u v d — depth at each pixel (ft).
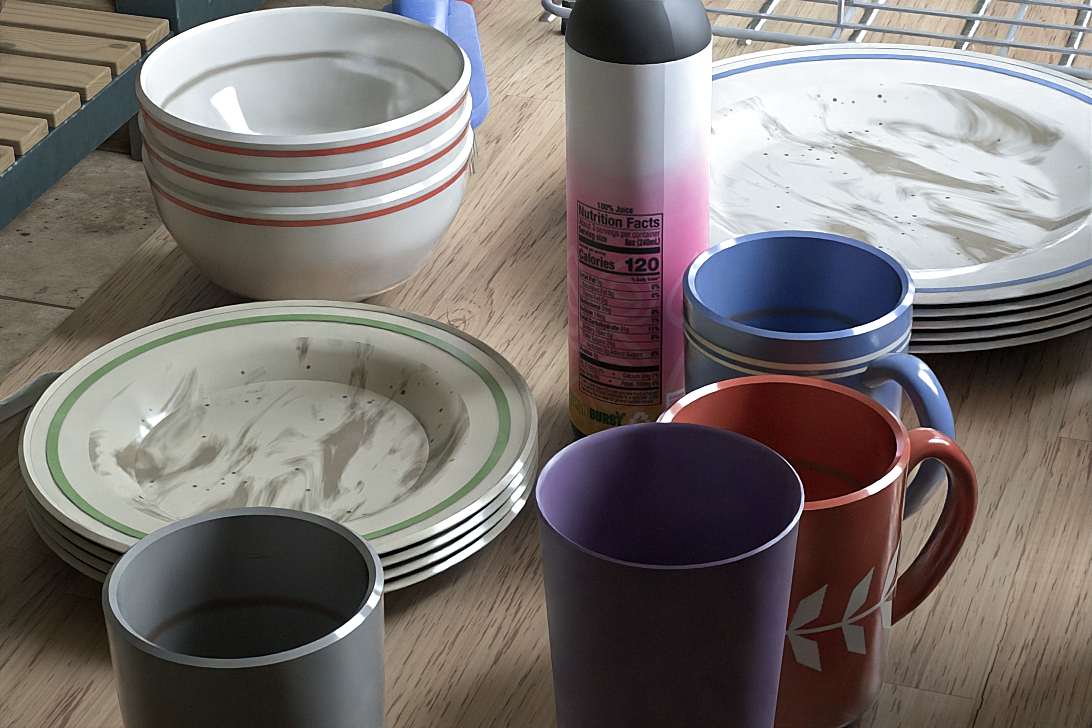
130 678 2.375
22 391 3.313
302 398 3.200
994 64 3.912
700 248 3.076
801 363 2.843
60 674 2.823
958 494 2.755
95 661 2.843
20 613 2.925
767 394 2.754
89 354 3.201
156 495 3.007
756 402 2.757
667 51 2.911
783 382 2.746
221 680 2.318
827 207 3.612
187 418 3.160
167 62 3.543
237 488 3.019
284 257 3.366
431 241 3.468
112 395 3.138
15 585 2.974
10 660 2.847
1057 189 3.647
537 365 3.410
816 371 2.849
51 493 2.932
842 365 2.850
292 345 3.253
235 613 2.583
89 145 10.029
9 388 3.373
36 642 2.876
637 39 2.904
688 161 2.996
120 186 10.773
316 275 3.394
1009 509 3.091
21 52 10.275
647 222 3.012
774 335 2.833
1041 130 3.754
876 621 2.659
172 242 3.738
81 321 3.531
